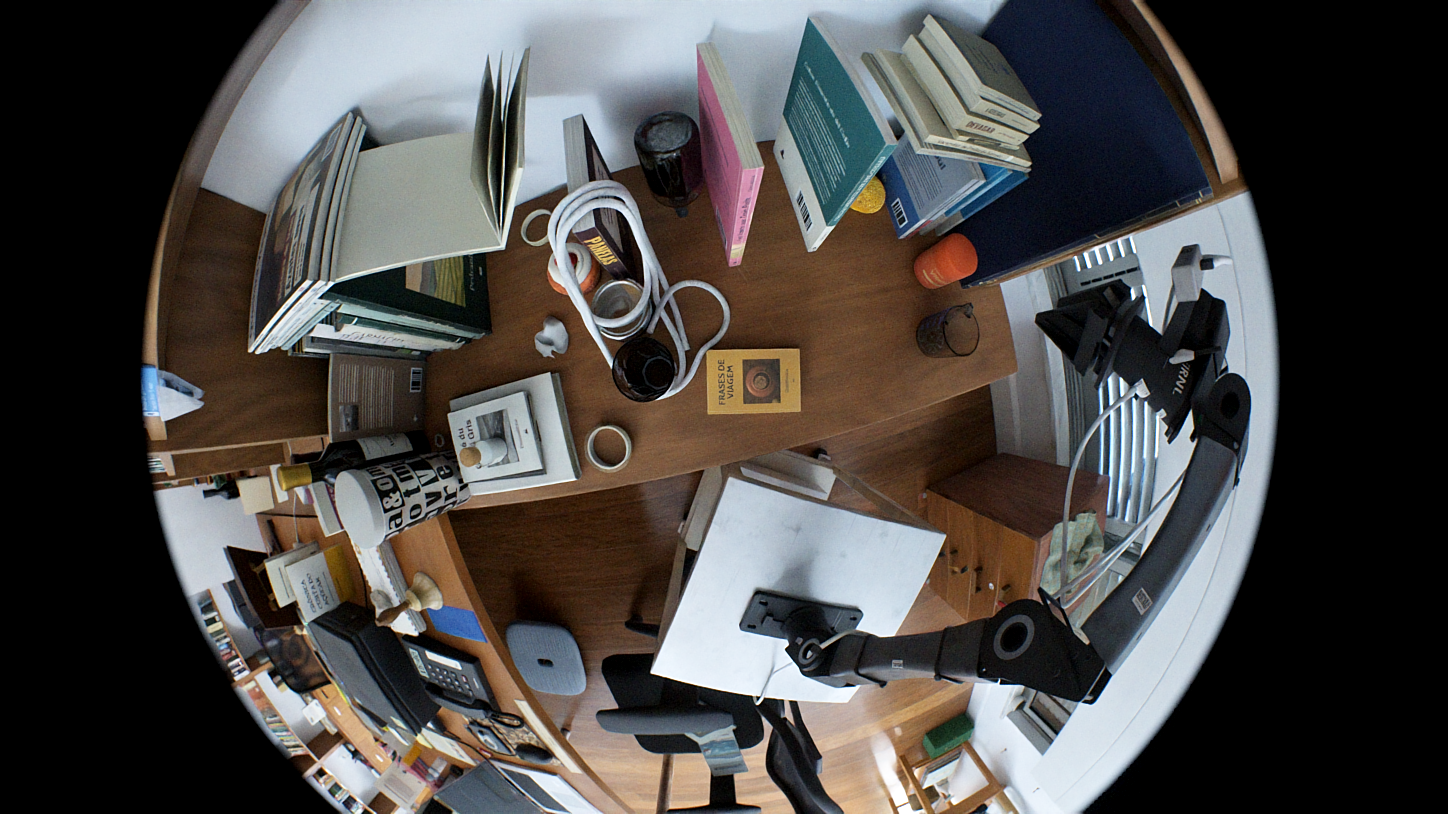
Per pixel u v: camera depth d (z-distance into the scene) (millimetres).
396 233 215
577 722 1165
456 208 247
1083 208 202
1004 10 145
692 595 456
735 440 476
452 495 415
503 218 246
